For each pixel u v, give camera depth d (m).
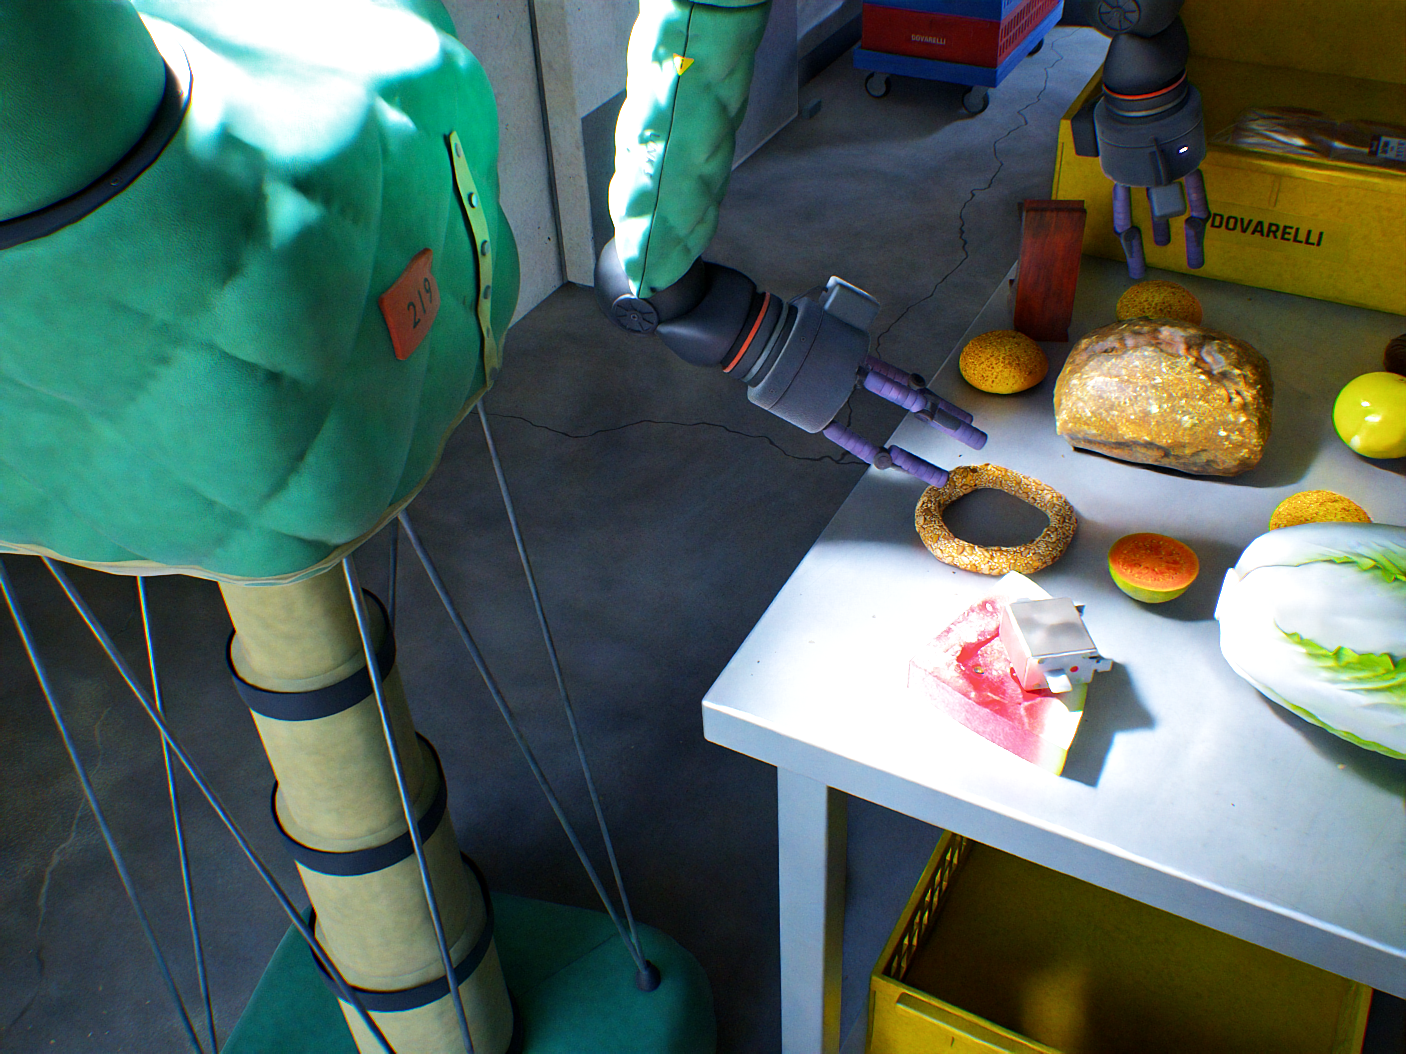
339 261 0.681
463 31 2.538
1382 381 1.016
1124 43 0.985
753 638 0.919
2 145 0.573
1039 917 1.378
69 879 1.842
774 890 1.785
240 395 0.671
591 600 2.249
